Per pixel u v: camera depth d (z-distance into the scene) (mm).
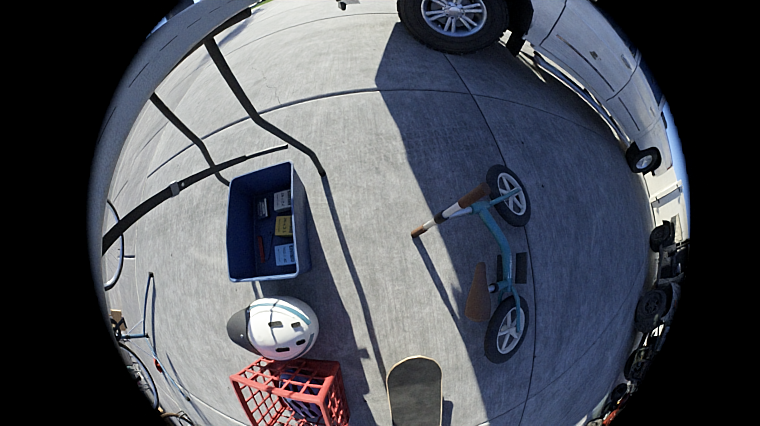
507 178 756
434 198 758
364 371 571
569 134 989
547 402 463
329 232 704
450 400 534
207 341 515
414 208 743
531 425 406
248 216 658
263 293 625
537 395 501
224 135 814
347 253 688
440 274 683
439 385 489
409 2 669
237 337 382
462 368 582
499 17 598
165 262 583
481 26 749
